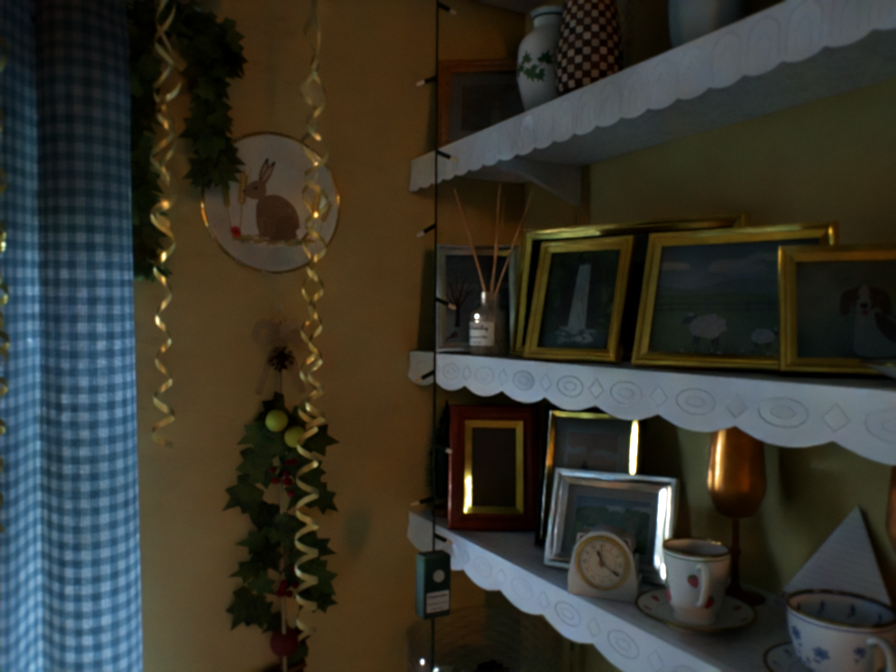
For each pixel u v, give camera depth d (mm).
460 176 1292
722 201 970
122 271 950
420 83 791
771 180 906
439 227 1288
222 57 1036
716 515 980
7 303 868
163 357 1091
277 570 1137
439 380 1165
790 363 697
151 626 1090
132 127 983
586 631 858
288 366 1174
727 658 717
